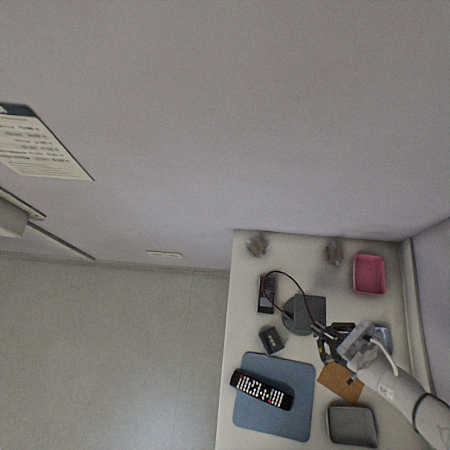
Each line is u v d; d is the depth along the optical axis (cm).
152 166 73.6
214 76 46.1
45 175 82.8
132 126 59.5
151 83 48.6
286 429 89.7
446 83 43.9
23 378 175.7
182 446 163.6
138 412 169.1
